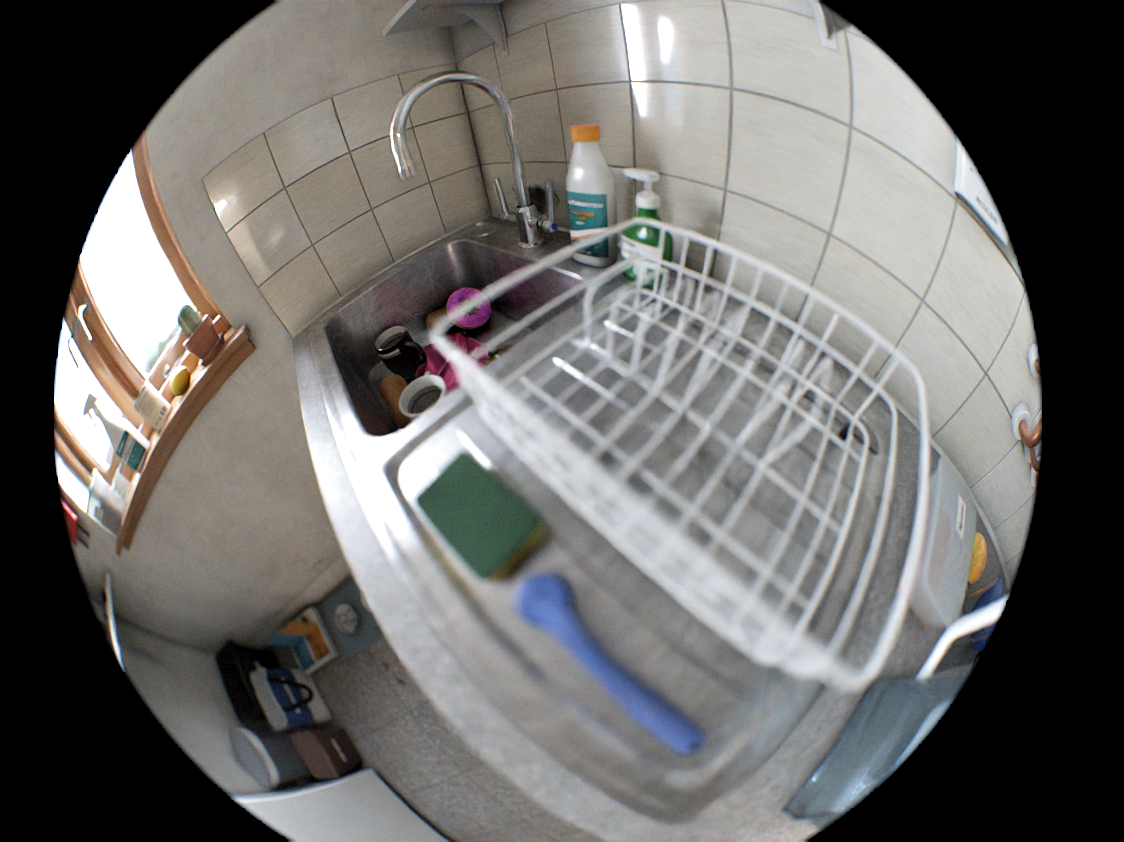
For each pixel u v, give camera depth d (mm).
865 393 251
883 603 120
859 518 181
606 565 214
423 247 630
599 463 265
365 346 612
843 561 165
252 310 407
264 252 362
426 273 624
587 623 190
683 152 282
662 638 174
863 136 82
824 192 178
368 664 819
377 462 288
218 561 515
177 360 340
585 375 322
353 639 880
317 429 334
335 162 357
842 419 240
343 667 798
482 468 239
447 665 174
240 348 414
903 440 201
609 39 182
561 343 325
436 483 236
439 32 243
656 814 69
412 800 404
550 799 96
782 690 118
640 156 331
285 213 350
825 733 68
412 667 172
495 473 270
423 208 566
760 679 133
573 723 139
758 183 240
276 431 583
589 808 86
